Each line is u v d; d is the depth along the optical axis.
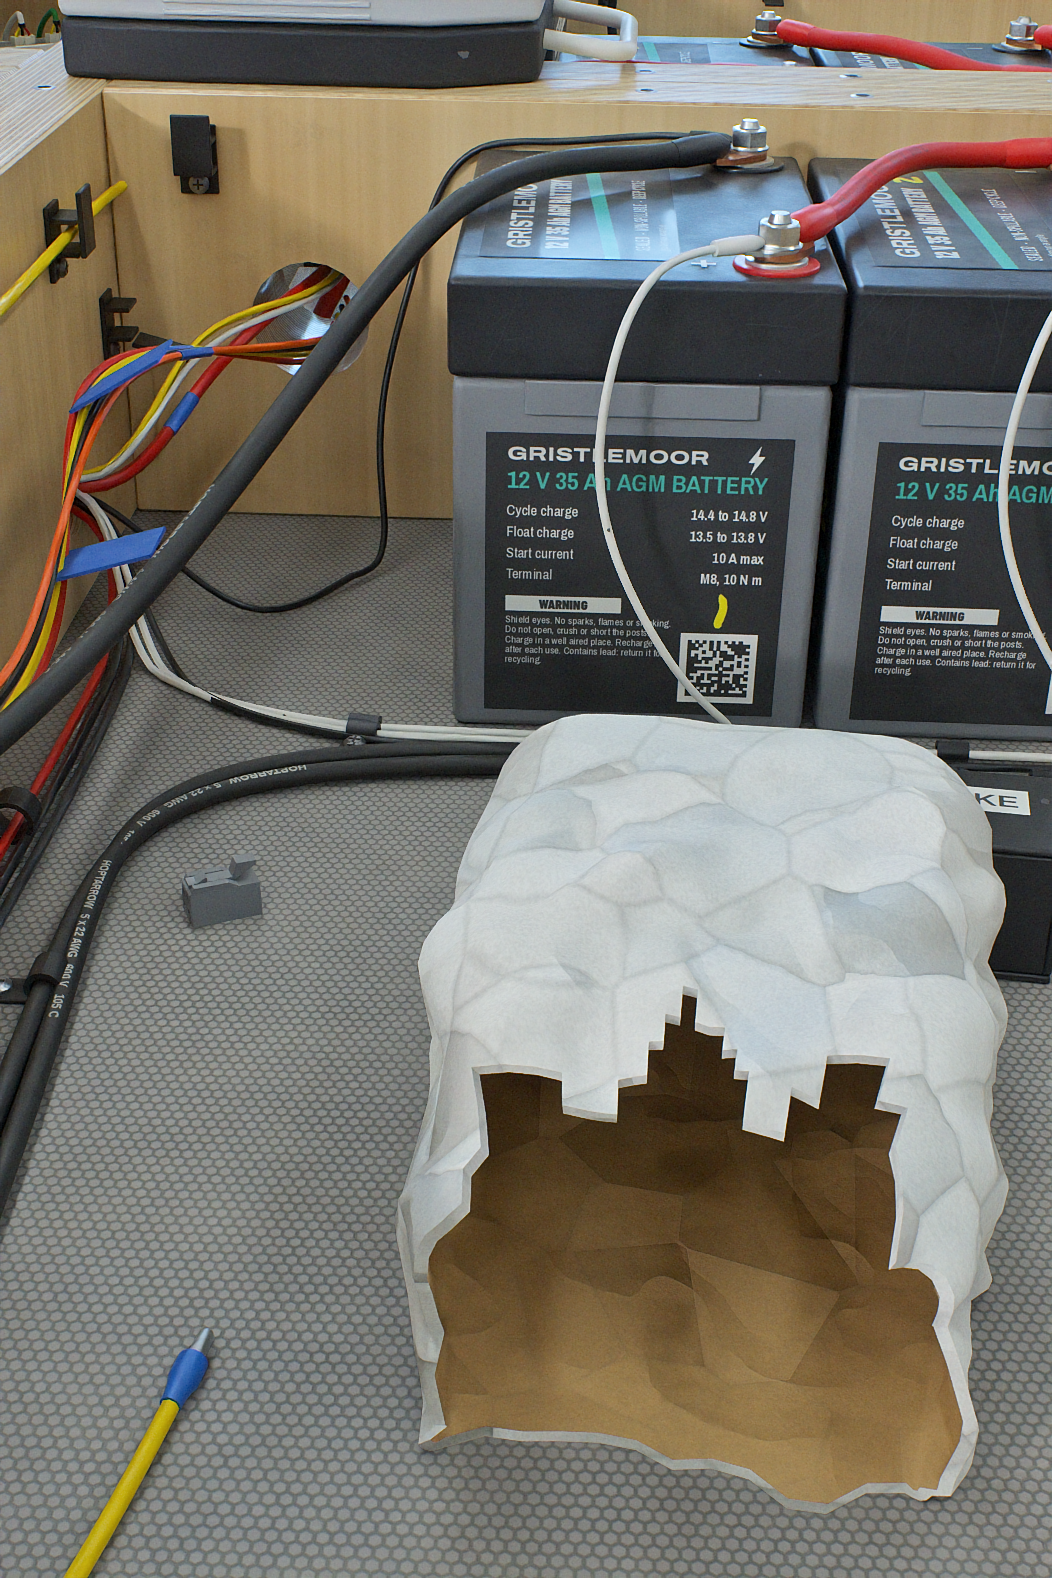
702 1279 0.474
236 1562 0.405
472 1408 0.438
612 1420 0.436
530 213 0.716
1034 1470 0.429
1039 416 0.657
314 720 0.721
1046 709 0.711
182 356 0.729
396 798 0.678
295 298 0.838
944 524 0.679
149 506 0.900
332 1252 0.484
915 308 0.642
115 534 0.783
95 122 0.806
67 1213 0.495
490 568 0.693
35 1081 0.529
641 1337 0.457
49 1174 0.508
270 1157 0.515
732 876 0.464
